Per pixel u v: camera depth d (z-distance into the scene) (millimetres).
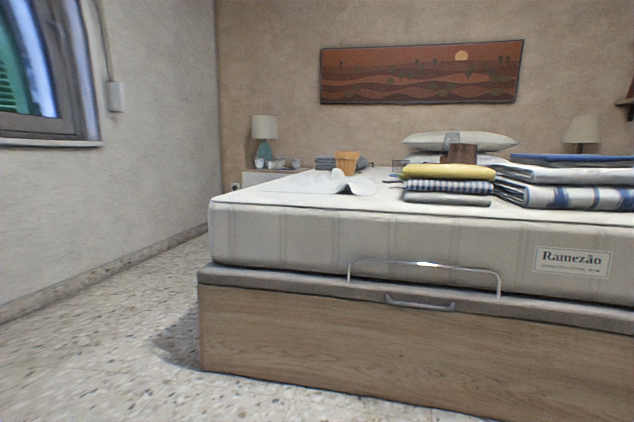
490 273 973
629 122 2493
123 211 2052
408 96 2700
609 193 971
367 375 1068
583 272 927
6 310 1512
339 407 1039
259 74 2925
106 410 1029
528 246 942
